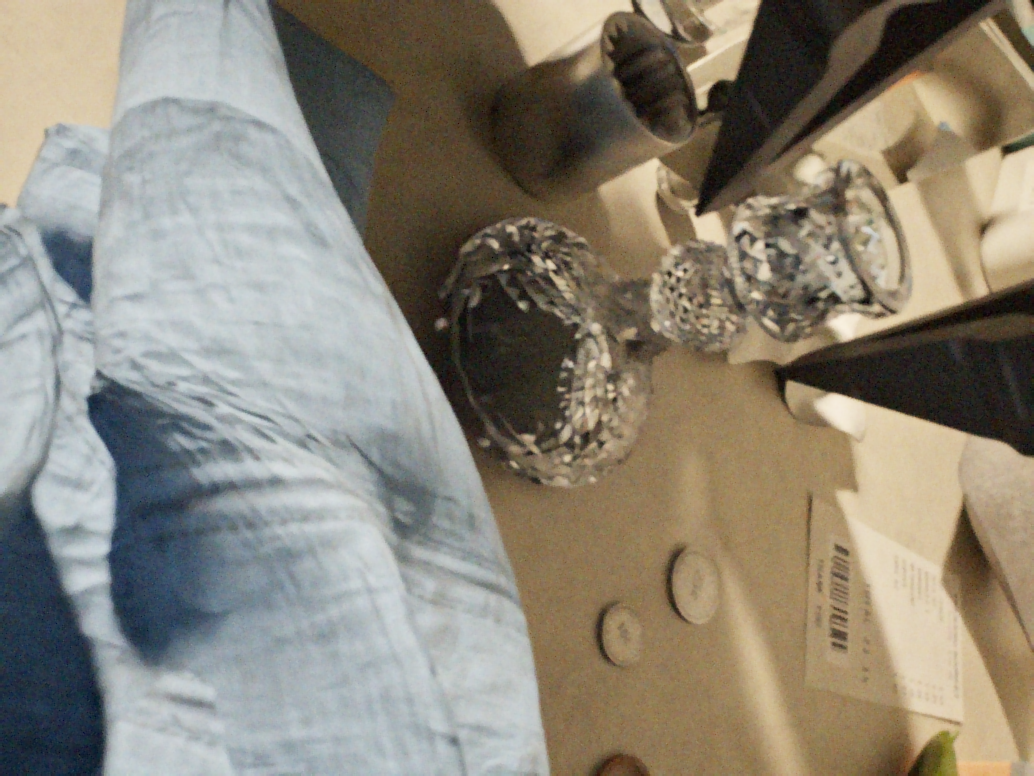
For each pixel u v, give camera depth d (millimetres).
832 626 322
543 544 232
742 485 301
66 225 155
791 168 269
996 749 412
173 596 125
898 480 389
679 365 291
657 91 254
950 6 145
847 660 324
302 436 122
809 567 319
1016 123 240
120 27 181
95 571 142
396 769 114
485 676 155
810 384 176
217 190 131
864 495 362
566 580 235
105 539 145
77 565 141
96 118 173
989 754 405
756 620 289
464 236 238
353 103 199
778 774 280
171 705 126
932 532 404
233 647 122
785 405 333
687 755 252
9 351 113
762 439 316
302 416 123
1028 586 398
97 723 130
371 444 134
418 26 245
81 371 154
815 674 307
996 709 421
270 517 116
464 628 155
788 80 144
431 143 238
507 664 160
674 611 262
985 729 406
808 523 326
